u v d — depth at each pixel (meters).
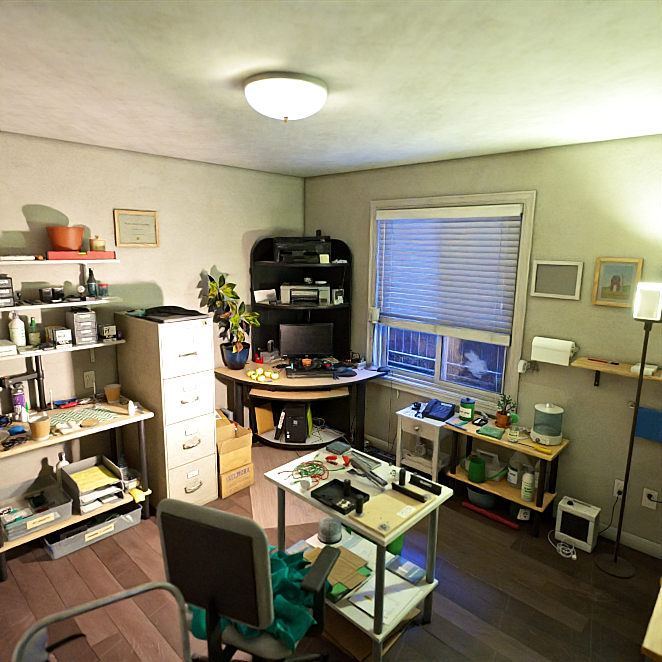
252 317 3.855
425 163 3.506
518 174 3.046
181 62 1.607
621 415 2.799
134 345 3.088
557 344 2.894
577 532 2.806
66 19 1.304
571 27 1.307
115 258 3.000
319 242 3.851
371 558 2.360
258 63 1.605
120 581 2.496
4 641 2.114
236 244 3.958
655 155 2.533
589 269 2.824
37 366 2.911
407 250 3.737
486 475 3.242
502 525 3.046
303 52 1.507
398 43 1.428
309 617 1.601
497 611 2.331
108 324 3.099
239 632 1.625
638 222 2.623
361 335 4.154
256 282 4.065
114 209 3.192
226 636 1.620
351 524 1.883
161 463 3.018
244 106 2.119
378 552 1.853
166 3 1.208
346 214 4.105
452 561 2.693
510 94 1.895
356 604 2.067
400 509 1.953
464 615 2.302
